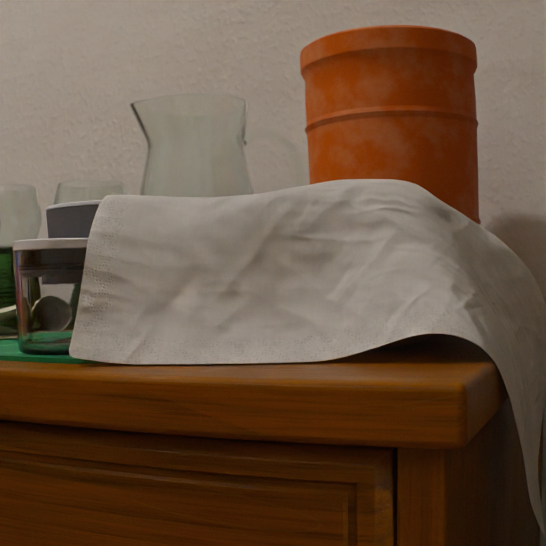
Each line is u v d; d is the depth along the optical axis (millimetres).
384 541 321
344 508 324
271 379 331
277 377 333
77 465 379
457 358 386
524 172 722
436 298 383
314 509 329
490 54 733
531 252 719
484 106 736
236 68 838
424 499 315
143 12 885
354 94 577
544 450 712
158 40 876
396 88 567
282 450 339
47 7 940
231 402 335
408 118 567
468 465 356
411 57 568
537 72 716
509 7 725
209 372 358
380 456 322
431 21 756
